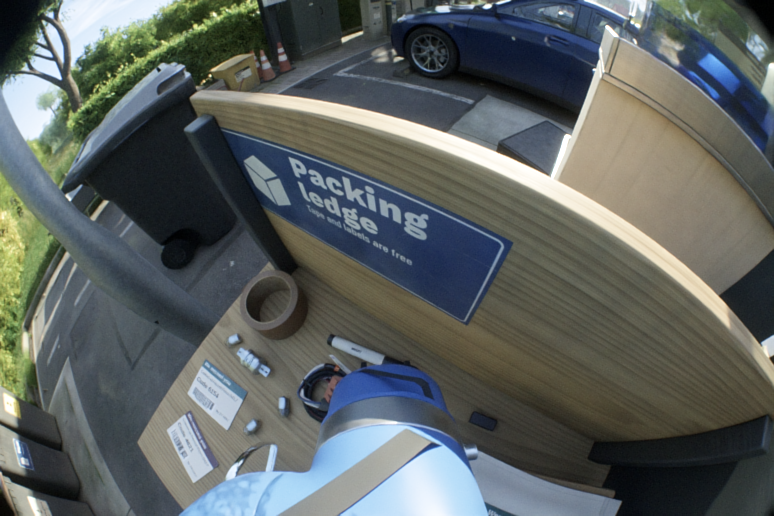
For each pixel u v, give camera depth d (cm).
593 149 32.6
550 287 14.2
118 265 44.8
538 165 129.1
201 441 32.0
